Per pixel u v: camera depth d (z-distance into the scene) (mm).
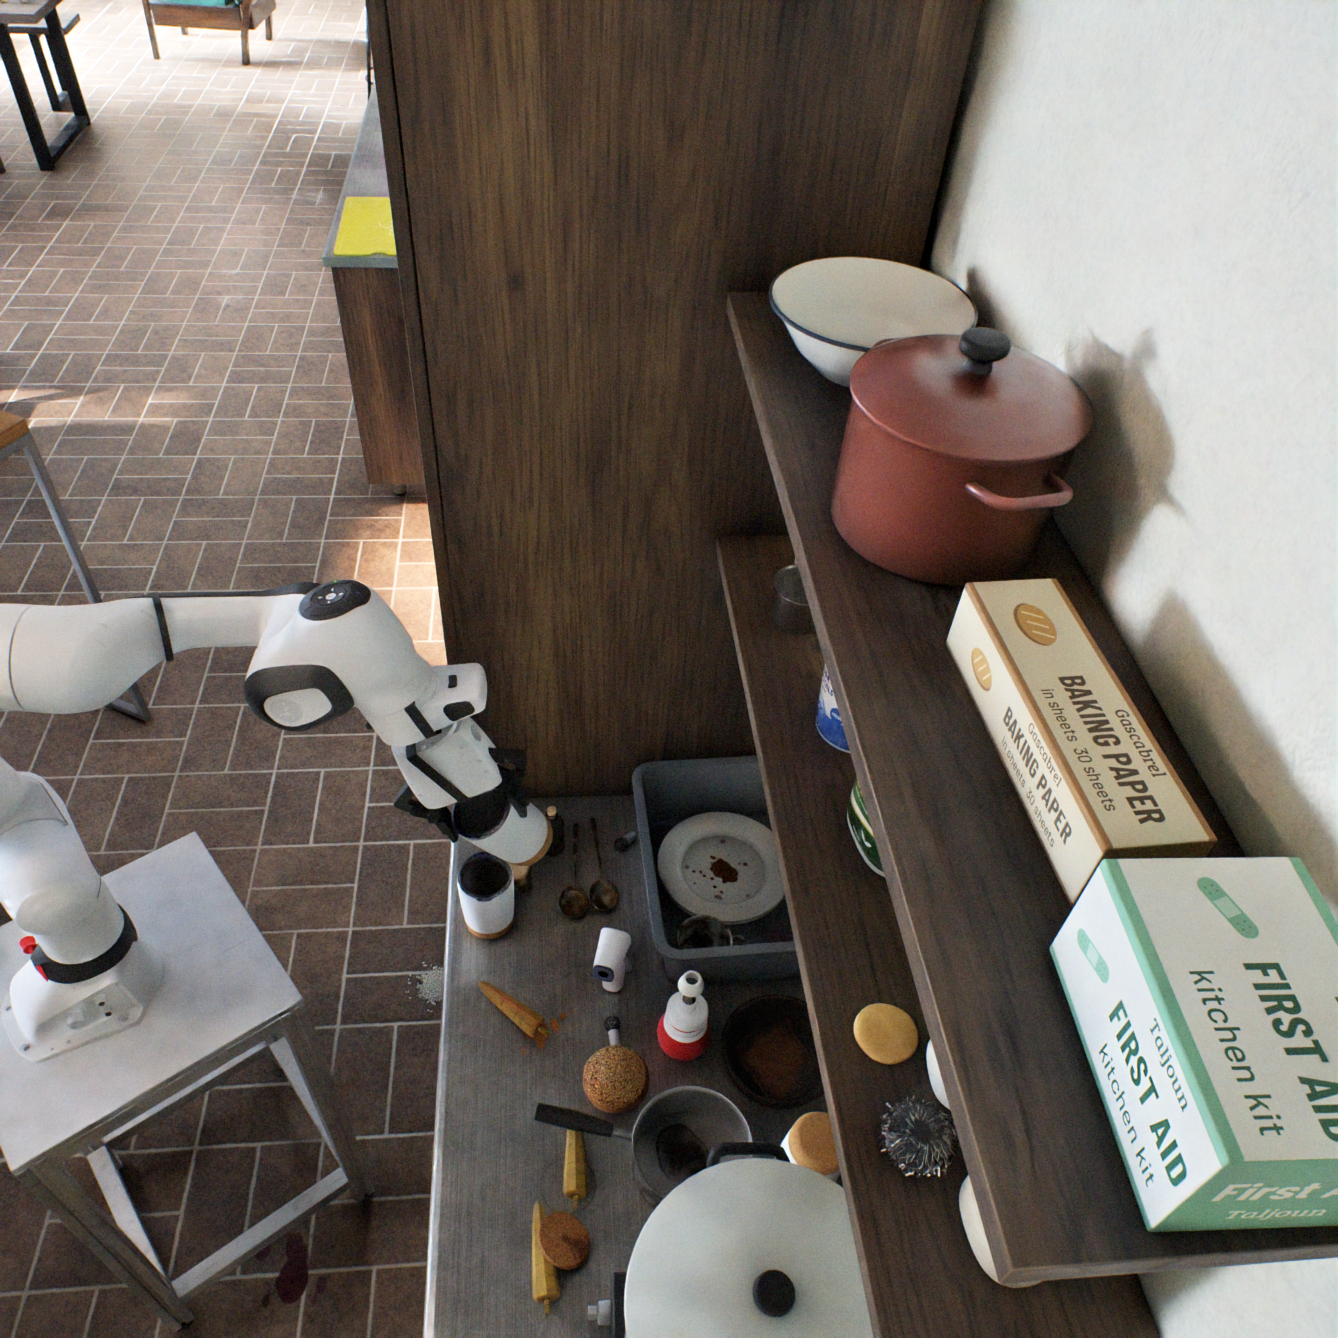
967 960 621
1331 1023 504
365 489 3965
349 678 1077
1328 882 618
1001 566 850
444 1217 1363
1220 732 714
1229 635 702
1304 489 629
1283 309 643
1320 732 621
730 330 1251
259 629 1175
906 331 1116
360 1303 2100
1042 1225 521
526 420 1315
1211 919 541
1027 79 970
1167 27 753
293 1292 2106
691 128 1089
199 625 1156
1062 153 909
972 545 826
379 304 3347
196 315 4812
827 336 1123
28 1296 2078
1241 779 694
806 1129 1336
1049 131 931
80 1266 2119
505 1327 1281
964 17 1037
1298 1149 461
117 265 5111
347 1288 2117
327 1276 2130
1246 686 686
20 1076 1534
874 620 826
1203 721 732
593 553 1472
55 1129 1485
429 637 3429
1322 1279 631
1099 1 843
